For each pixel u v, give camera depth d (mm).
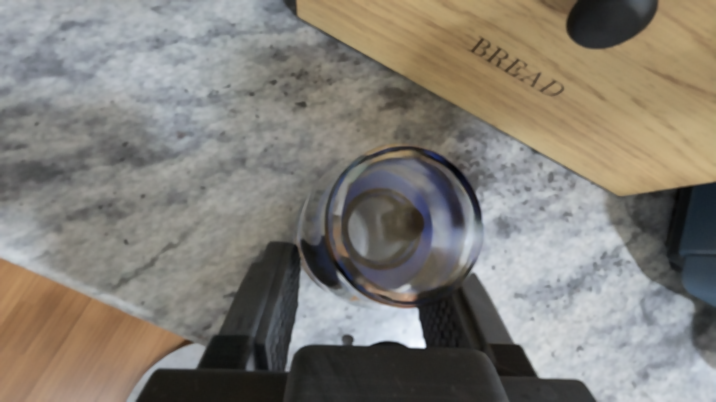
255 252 238
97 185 226
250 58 261
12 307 952
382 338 245
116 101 237
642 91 190
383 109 275
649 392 279
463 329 82
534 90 228
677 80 175
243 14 266
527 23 183
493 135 291
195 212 235
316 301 240
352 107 270
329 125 264
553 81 212
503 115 268
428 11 206
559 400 60
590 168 281
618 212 303
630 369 279
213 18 261
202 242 232
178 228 231
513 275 273
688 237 278
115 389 966
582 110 225
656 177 254
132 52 245
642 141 226
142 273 222
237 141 248
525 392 61
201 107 247
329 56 274
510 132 285
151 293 221
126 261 221
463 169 280
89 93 234
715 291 248
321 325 238
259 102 256
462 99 273
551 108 236
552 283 278
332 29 265
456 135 284
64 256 215
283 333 95
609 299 286
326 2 240
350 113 269
